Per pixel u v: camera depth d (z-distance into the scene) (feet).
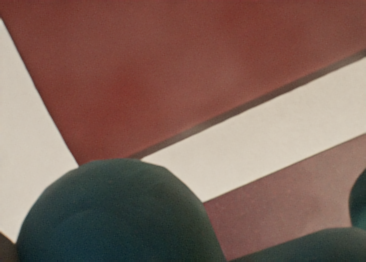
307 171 3.841
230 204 3.902
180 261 0.276
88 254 0.269
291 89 0.631
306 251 0.300
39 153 0.832
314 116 0.803
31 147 0.832
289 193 3.869
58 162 0.833
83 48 0.635
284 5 0.617
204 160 0.820
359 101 0.796
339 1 0.614
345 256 0.293
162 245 0.274
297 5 0.617
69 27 0.633
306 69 0.626
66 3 0.630
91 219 0.275
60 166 0.833
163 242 0.275
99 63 0.637
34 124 0.827
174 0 0.623
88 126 0.648
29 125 0.827
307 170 3.840
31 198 0.843
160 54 0.632
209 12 0.623
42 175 0.837
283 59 0.625
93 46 0.634
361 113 0.798
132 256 0.270
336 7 0.615
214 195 0.827
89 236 0.271
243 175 0.820
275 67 0.627
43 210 0.288
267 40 0.623
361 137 3.789
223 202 3.903
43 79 0.643
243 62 0.628
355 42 0.619
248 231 3.922
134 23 0.629
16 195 0.843
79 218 0.276
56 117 0.648
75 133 0.650
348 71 0.791
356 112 0.799
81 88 0.642
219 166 0.820
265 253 0.316
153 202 0.281
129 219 0.275
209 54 0.629
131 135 0.646
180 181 0.296
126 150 0.649
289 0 0.616
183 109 0.639
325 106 0.800
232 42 0.626
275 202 3.883
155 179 0.289
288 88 0.630
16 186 0.841
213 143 0.816
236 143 0.814
